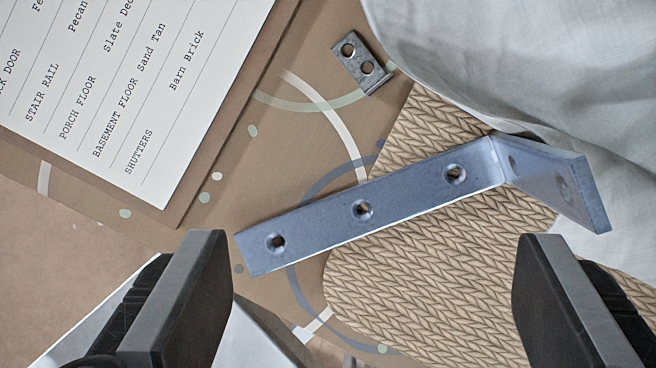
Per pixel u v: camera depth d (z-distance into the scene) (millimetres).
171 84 268
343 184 277
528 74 256
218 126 271
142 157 274
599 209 167
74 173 278
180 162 274
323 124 272
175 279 97
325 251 284
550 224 271
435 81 242
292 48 266
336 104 270
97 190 283
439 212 272
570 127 260
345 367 691
